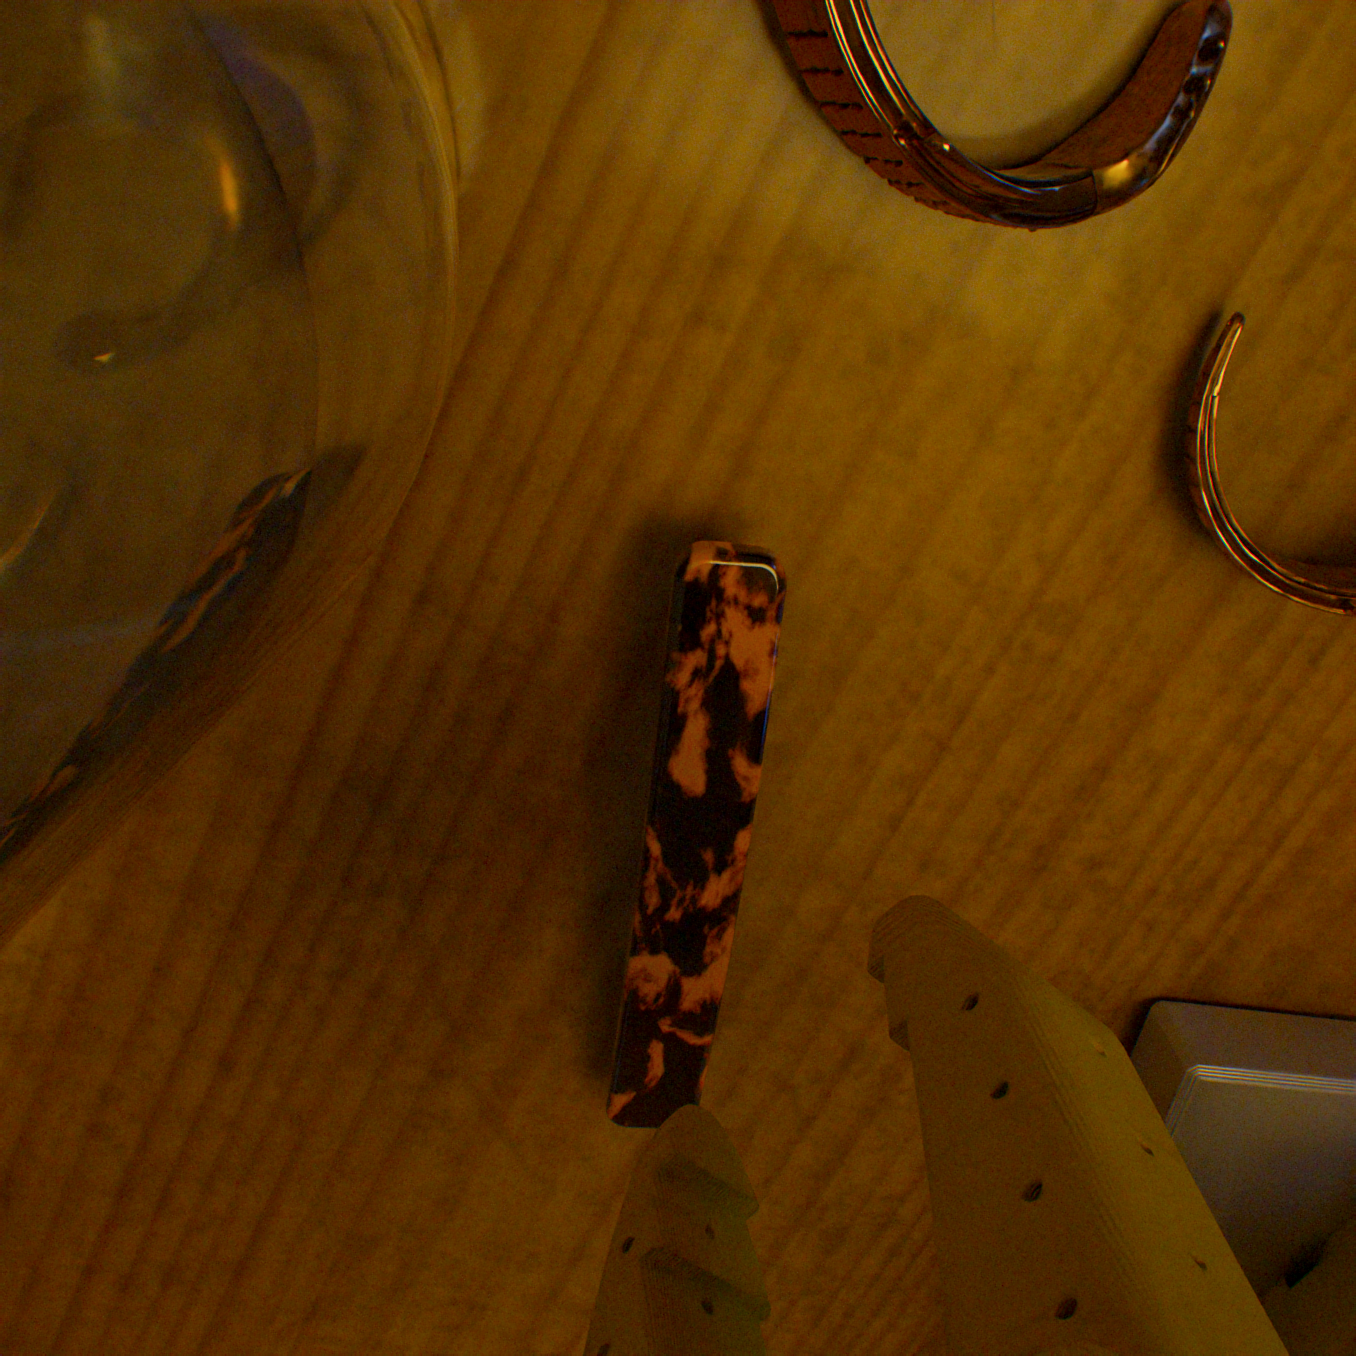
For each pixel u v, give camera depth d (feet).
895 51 0.588
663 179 0.601
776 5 0.545
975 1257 0.343
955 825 0.749
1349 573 0.675
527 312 0.619
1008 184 0.539
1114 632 0.710
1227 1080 0.760
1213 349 0.643
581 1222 0.842
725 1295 0.459
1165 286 0.639
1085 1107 0.356
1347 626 0.720
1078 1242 0.322
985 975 0.404
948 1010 0.406
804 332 0.634
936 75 0.594
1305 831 0.770
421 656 0.682
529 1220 0.838
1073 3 0.587
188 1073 0.772
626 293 0.620
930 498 0.672
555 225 0.605
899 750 0.727
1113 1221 0.324
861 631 0.697
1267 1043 0.787
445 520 0.655
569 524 0.661
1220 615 0.711
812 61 0.544
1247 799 0.758
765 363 0.638
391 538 0.657
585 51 0.578
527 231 0.605
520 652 0.686
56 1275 0.823
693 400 0.642
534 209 0.602
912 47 0.588
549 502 0.656
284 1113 0.789
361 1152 0.805
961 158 0.530
